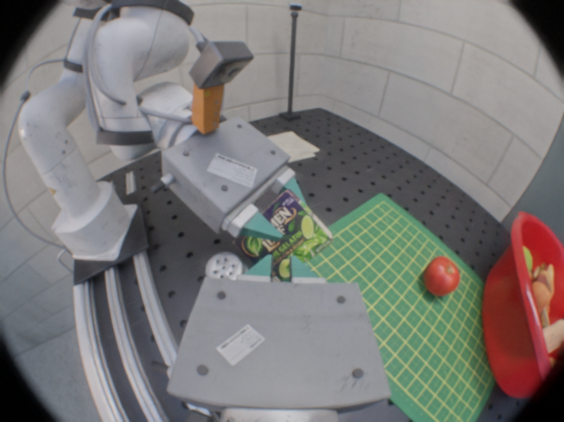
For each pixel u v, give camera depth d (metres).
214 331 0.103
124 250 0.273
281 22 0.569
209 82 0.144
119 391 0.140
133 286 0.258
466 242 0.338
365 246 0.330
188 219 0.361
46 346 0.512
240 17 0.483
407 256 0.315
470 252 0.319
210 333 0.101
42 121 0.108
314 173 0.473
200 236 0.336
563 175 0.184
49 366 0.423
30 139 0.101
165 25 0.122
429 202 0.423
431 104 0.529
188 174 0.168
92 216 0.223
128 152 0.178
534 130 0.241
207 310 0.116
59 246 0.222
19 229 0.316
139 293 0.252
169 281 0.273
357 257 0.315
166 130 0.184
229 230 0.191
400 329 0.229
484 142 0.422
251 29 0.538
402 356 0.201
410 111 0.612
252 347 0.097
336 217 0.378
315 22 0.631
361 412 0.156
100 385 0.124
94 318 0.198
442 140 0.557
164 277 0.277
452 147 0.535
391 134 0.730
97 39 0.084
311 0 0.540
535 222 0.198
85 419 0.310
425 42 0.413
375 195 0.428
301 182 0.447
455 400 0.132
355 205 0.403
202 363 0.084
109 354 0.174
